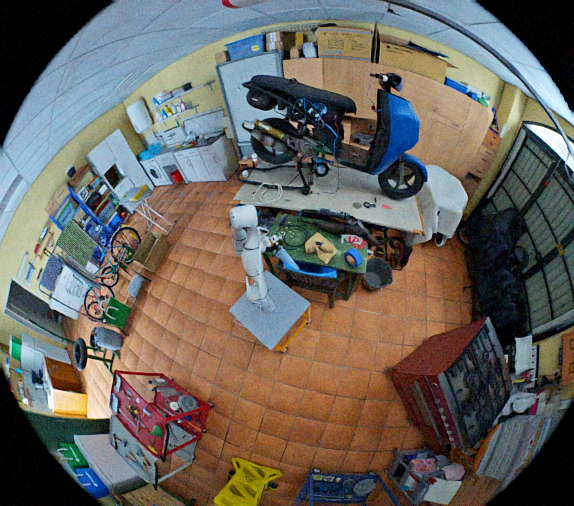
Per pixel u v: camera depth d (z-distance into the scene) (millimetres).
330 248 1253
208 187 3143
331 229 1369
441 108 1128
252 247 736
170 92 1745
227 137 2682
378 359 1468
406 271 1920
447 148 1518
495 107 706
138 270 2265
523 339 516
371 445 976
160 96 1813
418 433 924
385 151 1019
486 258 1206
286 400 1347
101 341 1237
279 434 1150
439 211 1572
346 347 1575
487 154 1190
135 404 674
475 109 843
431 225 1688
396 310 1701
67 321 1709
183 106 2075
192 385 1417
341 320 1722
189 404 1202
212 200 2895
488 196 1618
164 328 1766
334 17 691
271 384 1440
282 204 1557
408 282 1846
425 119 1365
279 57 1215
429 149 1675
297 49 1109
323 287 1433
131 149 2754
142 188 1930
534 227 718
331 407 1275
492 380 468
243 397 1371
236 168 3324
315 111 943
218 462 913
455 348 764
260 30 1007
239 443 1082
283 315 1128
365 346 1556
